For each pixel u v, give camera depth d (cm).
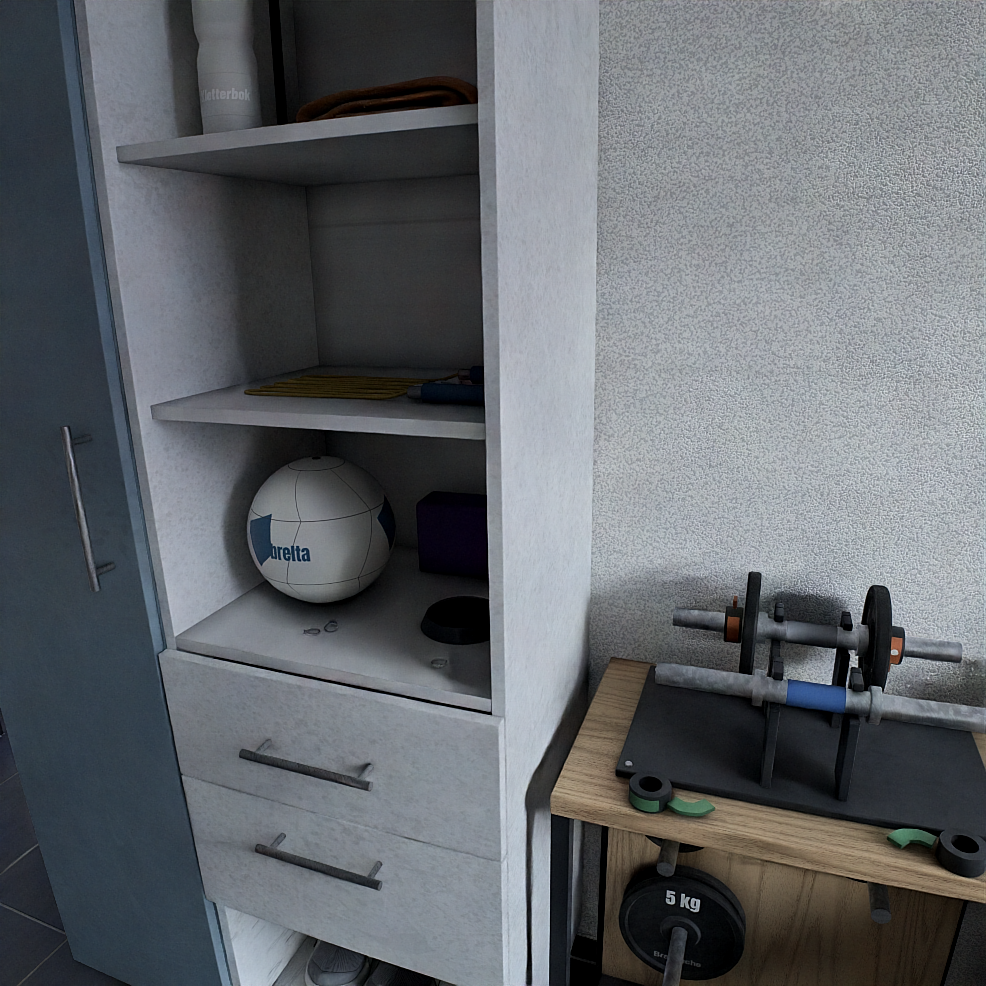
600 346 111.5
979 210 89.8
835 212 95.6
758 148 96.6
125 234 87.1
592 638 125.9
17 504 102.0
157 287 92.7
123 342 89.3
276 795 100.0
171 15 89.7
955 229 91.3
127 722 107.0
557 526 99.5
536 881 106.2
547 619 98.8
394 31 107.6
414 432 81.1
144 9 85.7
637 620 122.1
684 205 101.8
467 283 114.8
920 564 104.2
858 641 98.8
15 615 109.4
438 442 124.4
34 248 87.8
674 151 100.3
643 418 112.3
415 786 90.6
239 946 119.3
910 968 114.9
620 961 135.2
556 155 85.1
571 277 95.6
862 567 107.2
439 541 117.9
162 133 90.7
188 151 81.0
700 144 98.9
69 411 93.2
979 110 86.7
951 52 86.0
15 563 105.9
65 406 93.3
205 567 105.7
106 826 116.9
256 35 104.8
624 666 122.0
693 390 108.6
